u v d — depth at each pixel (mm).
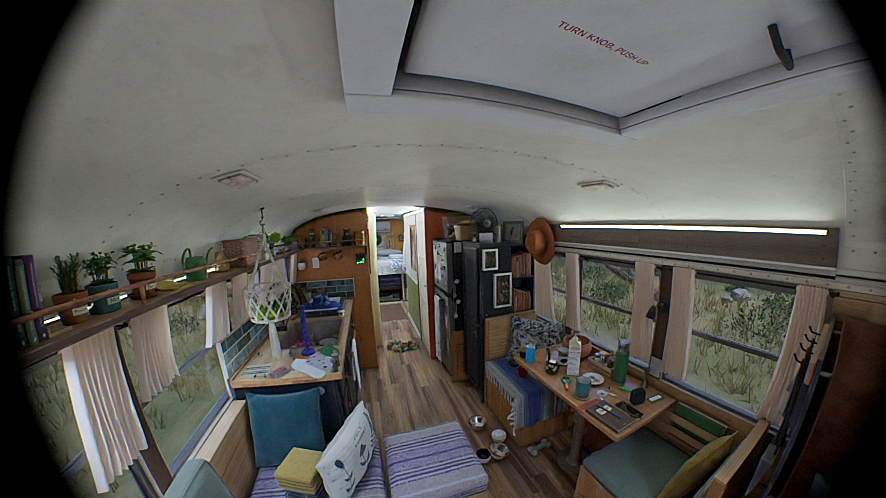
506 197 1871
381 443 1841
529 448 1717
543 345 2123
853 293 470
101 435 352
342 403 1412
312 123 489
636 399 1160
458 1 231
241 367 1270
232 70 256
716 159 610
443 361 3028
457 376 2759
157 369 629
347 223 2827
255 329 1573
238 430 998
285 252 2114
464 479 1094
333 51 282
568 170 1031
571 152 811
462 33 286
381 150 776
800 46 180
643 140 623
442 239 3038
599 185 1109
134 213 511
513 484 1446
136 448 452
